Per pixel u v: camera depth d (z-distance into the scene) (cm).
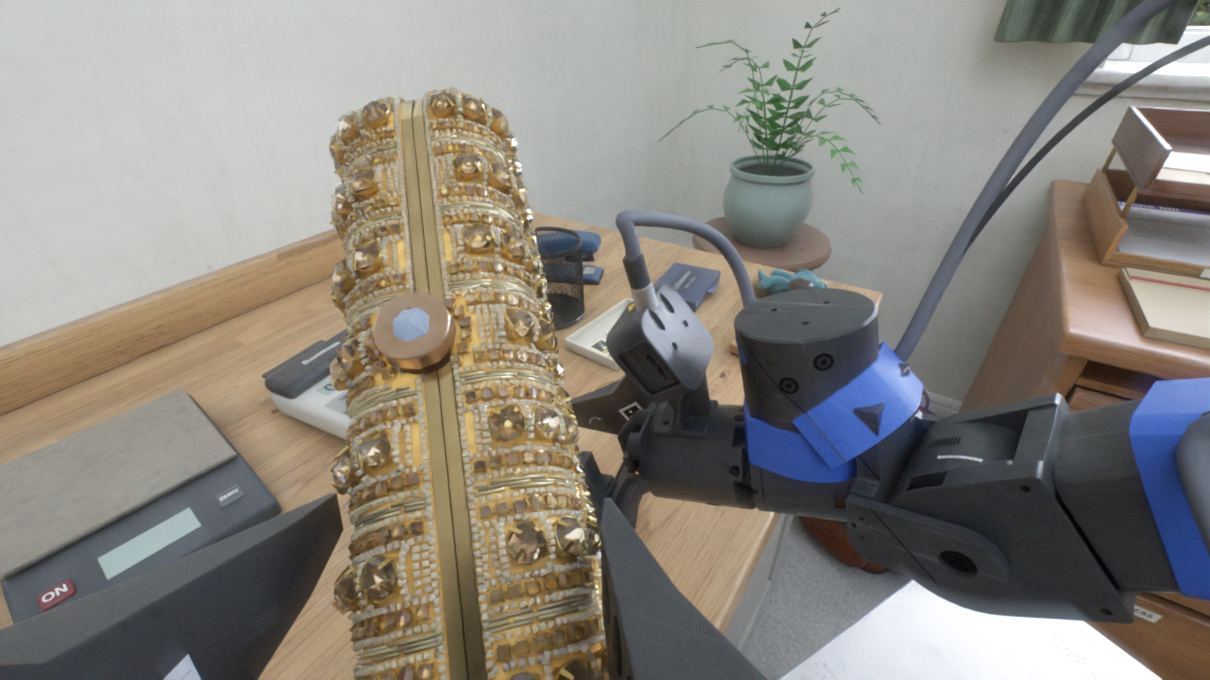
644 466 29.1
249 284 67.8
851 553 111.3
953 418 24.1
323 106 70.5
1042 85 107.1
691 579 36.1
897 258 138.5
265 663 10.0
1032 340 90.0
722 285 71.6
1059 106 21.2
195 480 41.5
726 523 39.8
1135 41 90.4
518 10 92.7
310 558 11.1
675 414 27.6
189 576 8.6
